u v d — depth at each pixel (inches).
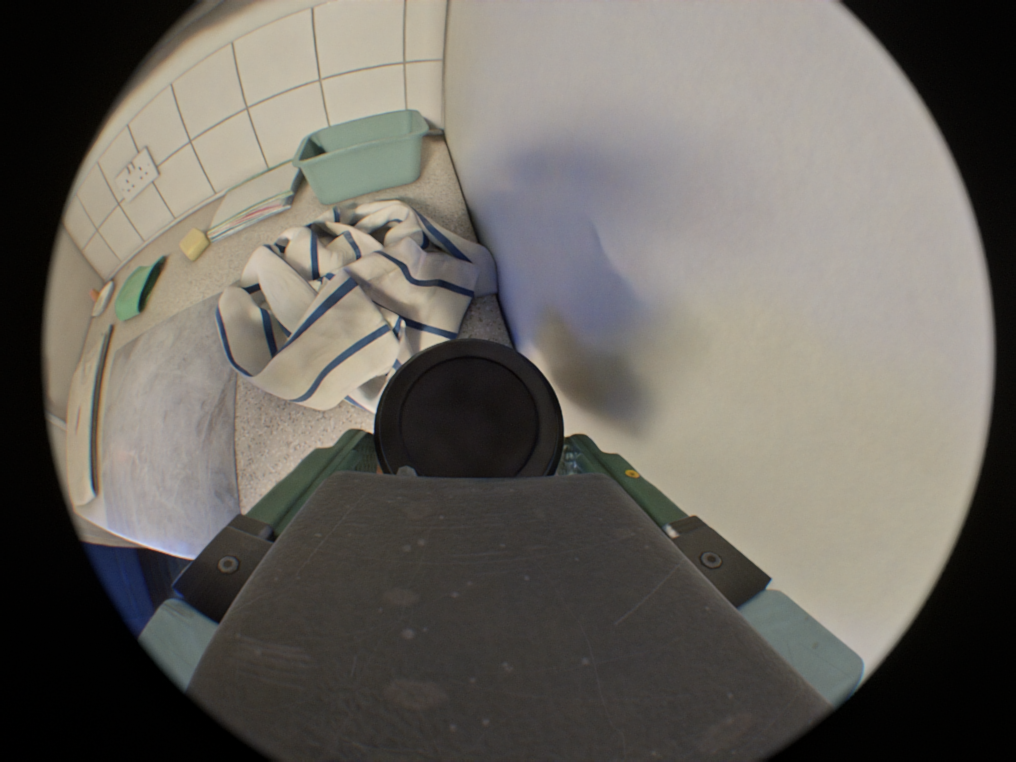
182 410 6.12
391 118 12.33
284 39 5.27
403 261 8.89
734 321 2.18
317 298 6.86
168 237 9.60
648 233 3.01
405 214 10.15
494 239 9.87
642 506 2.53
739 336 2.15
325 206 12.10
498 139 6.97
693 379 2.85
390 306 9.54
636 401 4.01
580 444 4.23
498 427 4.27
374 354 8.37
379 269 8.36
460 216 12.76
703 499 2.81
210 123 6.67
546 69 3.59
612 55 2.20
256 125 9.54
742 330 2.11
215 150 8.70
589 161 3.61
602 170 3.41
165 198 7.83
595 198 3.78
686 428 3.05
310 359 6.57
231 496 5.63
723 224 2.01
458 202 13.27
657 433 3.63
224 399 6.98
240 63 4.62
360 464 3.59
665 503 2.53
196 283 8.70
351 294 7.50
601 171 3.44
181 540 3.77
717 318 2.37
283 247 7.91
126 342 5.71
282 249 7.92
